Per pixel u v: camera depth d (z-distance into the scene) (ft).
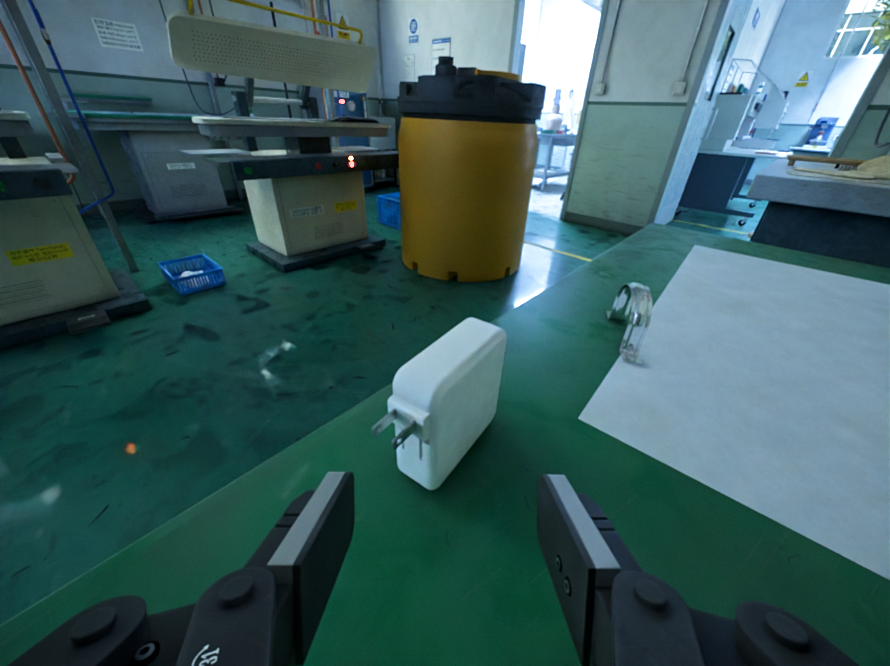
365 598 0.514
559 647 0.476
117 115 9.016
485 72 6.976
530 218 13.411
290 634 0.219
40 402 4.223
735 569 0.571
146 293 6.750
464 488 0.675
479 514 0.632
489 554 0.574
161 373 4.775
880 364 1.112
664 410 0.885
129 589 0.511
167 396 4.406
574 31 22.665
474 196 6.923
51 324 5.358
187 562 0.544
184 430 3.959
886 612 0.529
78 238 5.501
